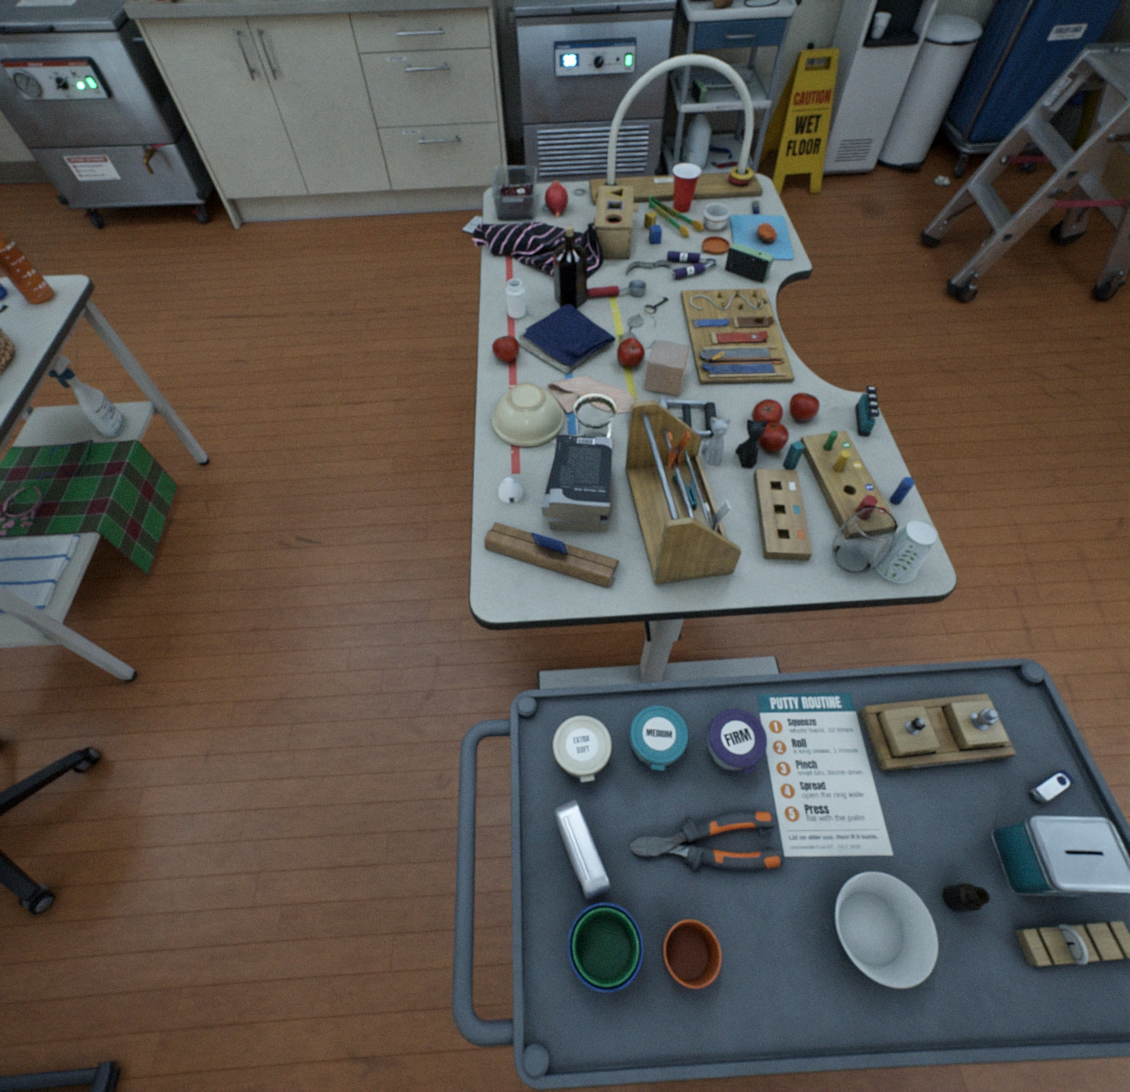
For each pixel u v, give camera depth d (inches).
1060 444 90.32
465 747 34.01
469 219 126.47
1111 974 28.45
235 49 102.19
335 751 68.13
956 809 32.31
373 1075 53.02
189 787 66.30
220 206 131.42
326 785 66.17
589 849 29.39
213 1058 53.92
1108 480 86.52
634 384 56.36
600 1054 27.15
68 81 104.84
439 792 65.59
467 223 125.66
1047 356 100.68
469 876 30.59
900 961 28.39
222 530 84.82
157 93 110.01
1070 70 94.78
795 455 48.87
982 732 32.82
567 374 57.19
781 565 45.66
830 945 29.17
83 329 109.48
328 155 116.06
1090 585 77.52
